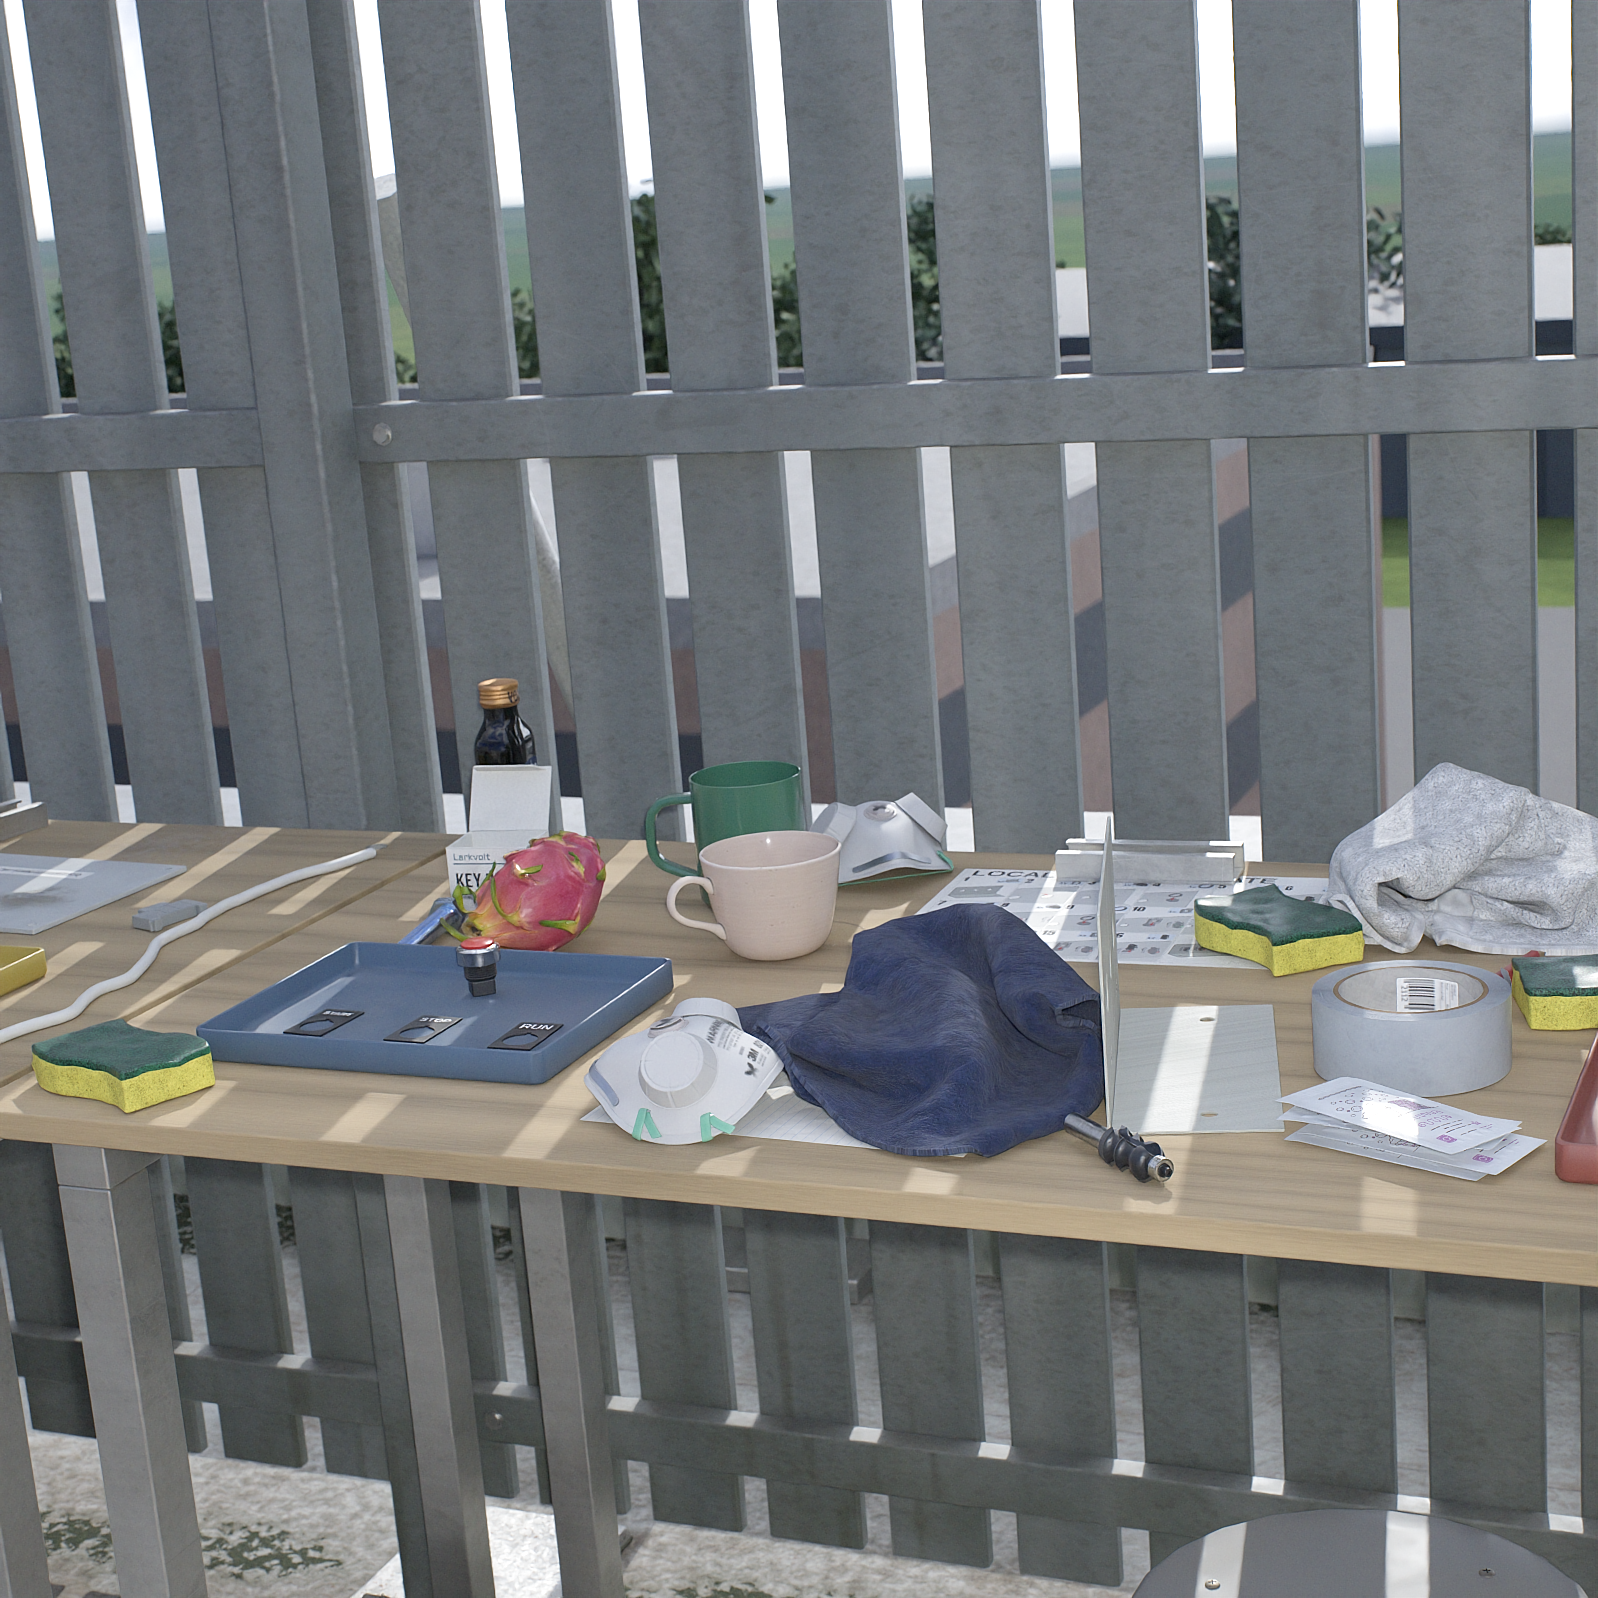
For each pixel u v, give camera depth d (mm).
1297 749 2088
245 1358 2636
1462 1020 1476
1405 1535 1768
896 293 2123
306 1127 1577
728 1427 2422
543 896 1840
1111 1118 1478
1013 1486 2321
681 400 2185
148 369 2416
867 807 1999
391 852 2197
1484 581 2000
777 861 1877
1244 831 3243
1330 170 1969
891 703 2213
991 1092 1500
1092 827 3316
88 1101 1652
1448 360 1961
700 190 2165
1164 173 2017
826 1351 2396
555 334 2248
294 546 2294
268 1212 2610
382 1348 2476
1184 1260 2236
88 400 2450
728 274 2174
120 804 3855
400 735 2409
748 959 1834
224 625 2453
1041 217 2062
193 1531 1756
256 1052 1690
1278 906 1768
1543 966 1606
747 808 1917
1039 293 2077
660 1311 2456
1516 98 1906
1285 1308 2211
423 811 2420
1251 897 1792
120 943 1993
